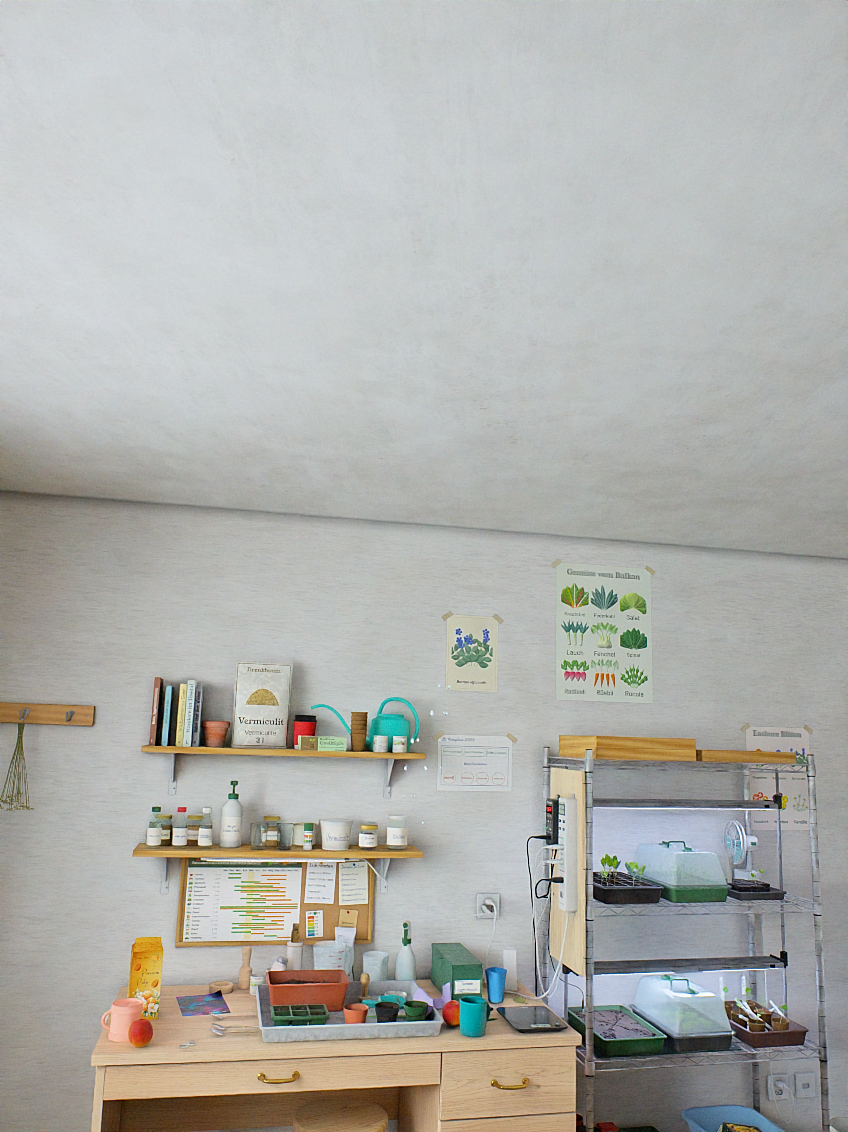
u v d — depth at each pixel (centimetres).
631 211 137.0
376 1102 298.8
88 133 122.3
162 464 277.0
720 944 342.1
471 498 305.8
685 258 149.9
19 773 290.2
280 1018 249.6
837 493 285.8
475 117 117.1
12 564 310.9
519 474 276.3
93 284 164.8
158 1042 241.3
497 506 315.3
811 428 228.1
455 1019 261.2
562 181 130.1
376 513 330.6
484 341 184.1
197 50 106.7
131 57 108.0
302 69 109.4
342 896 313.9
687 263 151.4
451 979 284.5
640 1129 315.5
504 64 107.6
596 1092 321.7
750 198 132.6
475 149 123.6
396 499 310.1
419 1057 248.5
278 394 216.5
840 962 351.6
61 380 211.4
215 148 125.0
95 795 303.2
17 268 159.6
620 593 359.6
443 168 128.0
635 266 153.0
